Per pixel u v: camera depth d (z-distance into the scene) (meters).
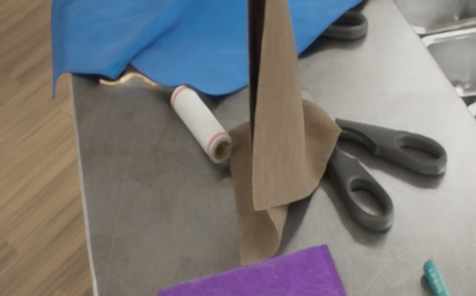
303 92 0.730
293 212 0.634
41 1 2.892
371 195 0.647
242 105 0.728
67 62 0.783
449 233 0.617
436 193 0.648
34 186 2.191
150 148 0.689
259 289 0.570
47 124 2.380
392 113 0.719
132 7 0.847
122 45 0.764
